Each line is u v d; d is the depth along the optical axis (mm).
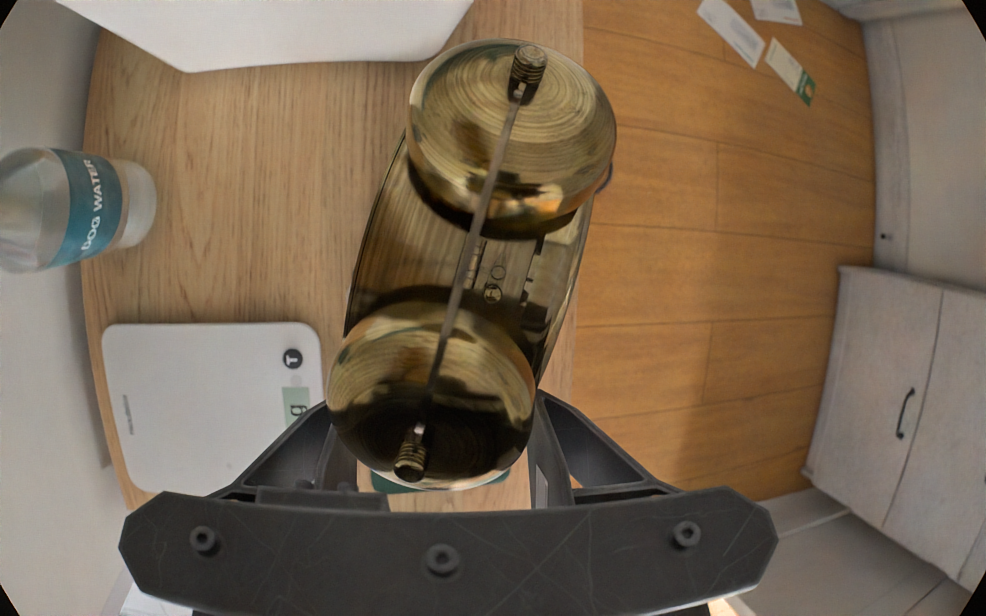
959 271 976
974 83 778
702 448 1272
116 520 401
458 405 104
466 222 124
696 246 1150
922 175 1090
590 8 985
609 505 76
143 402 377
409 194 124
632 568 67
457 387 103
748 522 72
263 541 67
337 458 116
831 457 1262
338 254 415
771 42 1104
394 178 124
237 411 400
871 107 1239
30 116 253
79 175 228
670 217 1119
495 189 103
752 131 1134
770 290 1232
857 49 1190
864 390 1153
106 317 371
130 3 176
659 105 1064
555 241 124
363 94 394
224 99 366
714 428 1269
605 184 1060
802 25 1120
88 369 393
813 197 1221
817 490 1429
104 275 364
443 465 112
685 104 1078
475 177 102
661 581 65
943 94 923
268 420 408
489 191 72
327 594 62
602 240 1091
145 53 334
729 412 1272
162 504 68
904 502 933
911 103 1073
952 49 823
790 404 1335
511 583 66
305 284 413
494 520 74
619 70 1028
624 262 1112
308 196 401
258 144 382
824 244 1260
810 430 1388
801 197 1209
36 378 291
